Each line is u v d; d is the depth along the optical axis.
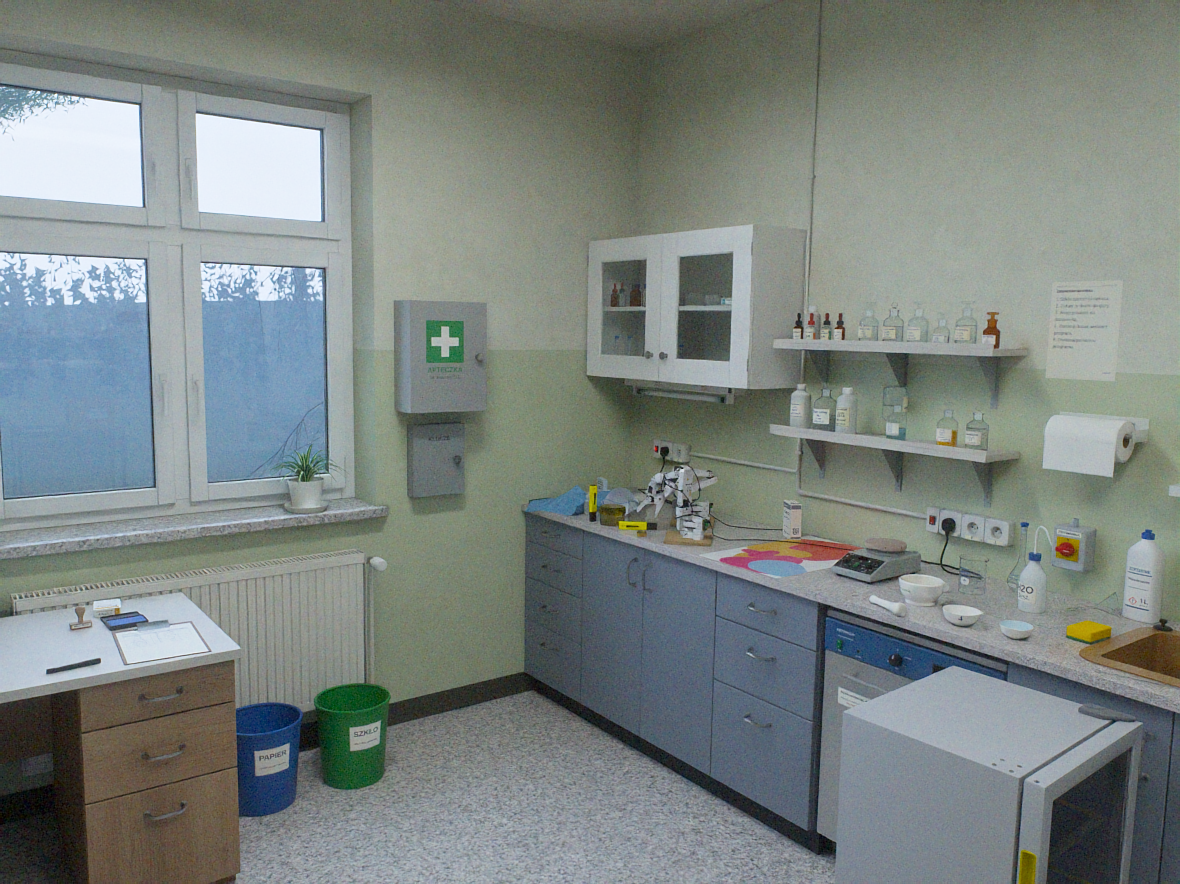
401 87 3.760
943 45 3.187
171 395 3.558
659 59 4.339
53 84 3.228
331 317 3.893
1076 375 2.890
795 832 3.166
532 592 4.303
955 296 3.204
